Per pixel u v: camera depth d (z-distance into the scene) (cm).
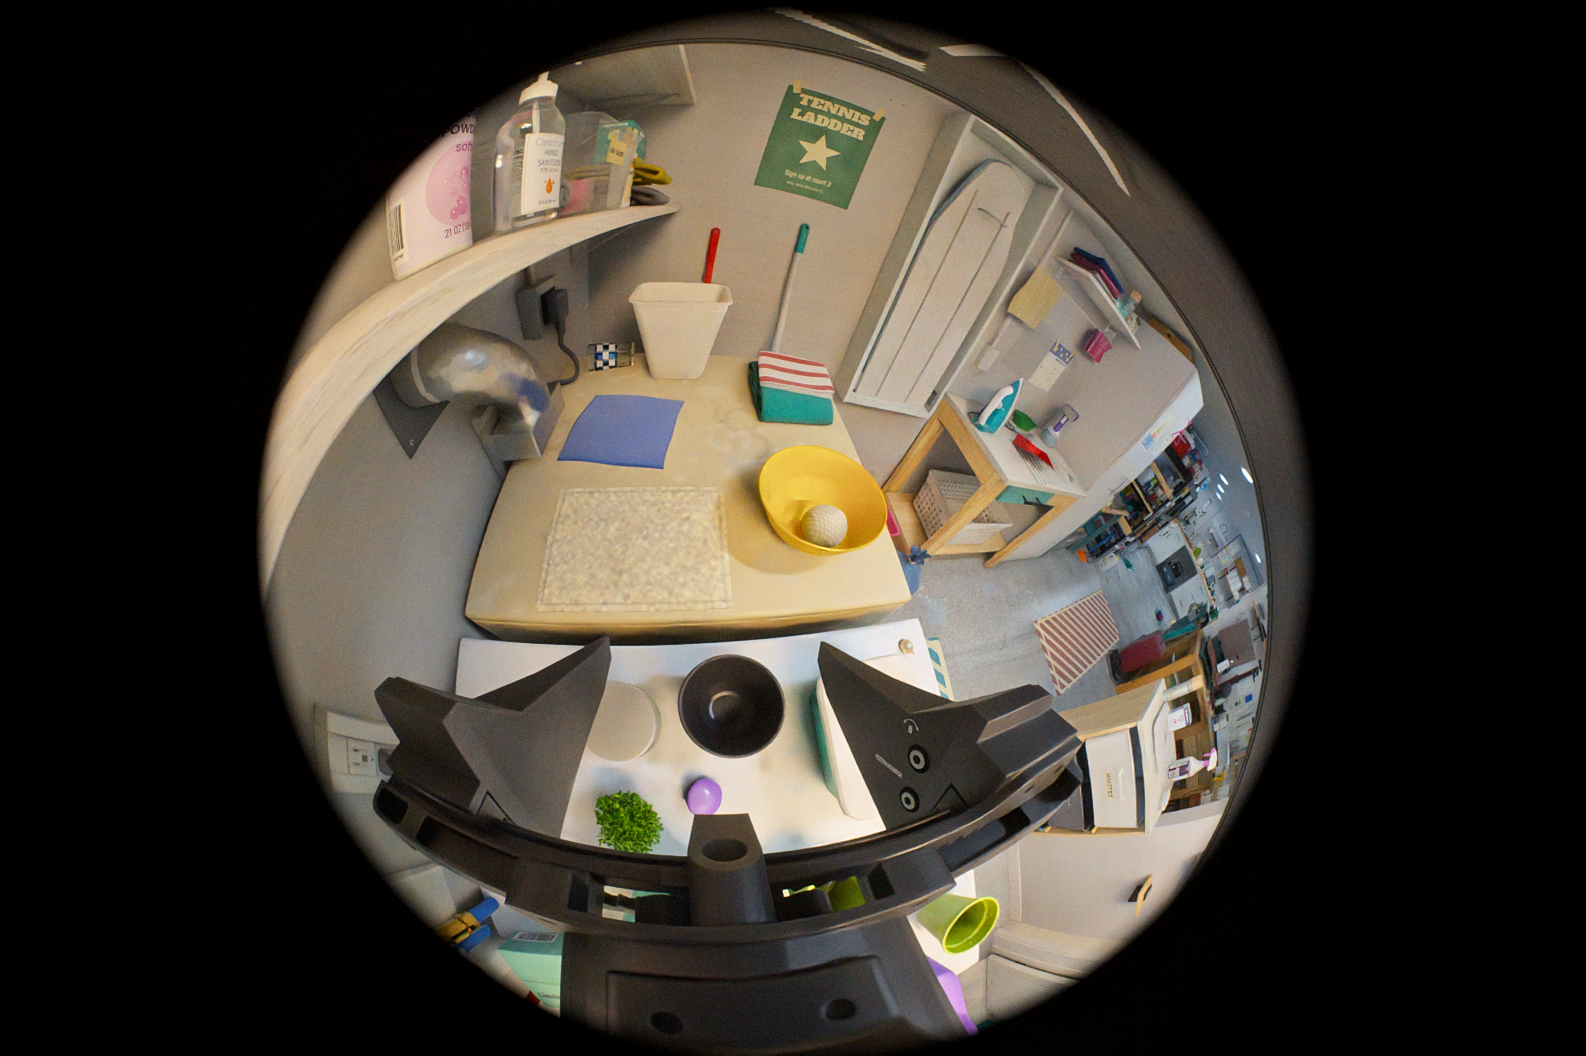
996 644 164.1
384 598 15.2
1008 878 79.5
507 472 42.1
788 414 60.7
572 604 34.2
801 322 93.6
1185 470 142.1
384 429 14.1
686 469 50.7
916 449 151.2
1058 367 112.2
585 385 57.1
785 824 26.9
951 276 70.9
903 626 44.8
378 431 13.2
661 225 56.5
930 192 47.3
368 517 13.2
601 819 19.6
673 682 33.4
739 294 81.5
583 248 52.7
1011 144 24.6
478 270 5.9
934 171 42.2
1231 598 175.9
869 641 42.3
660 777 27.0
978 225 53.8
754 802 27.8
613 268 63.5
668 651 35.2
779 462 47.2
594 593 35.9
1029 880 67.7
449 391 19.6
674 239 61.4
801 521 45.9
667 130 30.7
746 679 32.8
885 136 36.9
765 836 25.6
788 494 51.2
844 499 52.0
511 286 31.0
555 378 61.3
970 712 5.3
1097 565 253.7
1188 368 51.8
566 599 34.3
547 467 44.0
